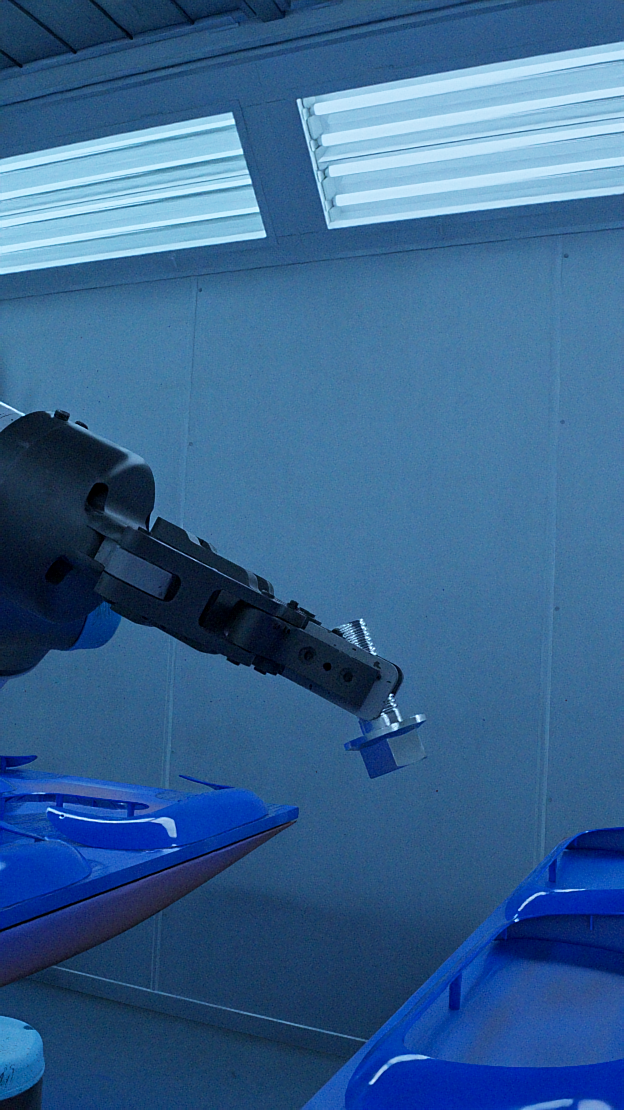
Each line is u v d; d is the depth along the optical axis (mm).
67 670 2821
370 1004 2369
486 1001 810
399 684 368
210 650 351
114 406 2833
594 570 2244
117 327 2854
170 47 2359
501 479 2351
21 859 1063
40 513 352
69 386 2907
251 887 2526
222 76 2376
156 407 2773
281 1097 2148
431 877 2336
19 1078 571
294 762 2507
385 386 2494
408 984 2335
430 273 2470
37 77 2528
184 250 2717
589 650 2233
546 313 2340
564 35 2069
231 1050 2379
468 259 2432
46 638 496
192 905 2591
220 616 352
